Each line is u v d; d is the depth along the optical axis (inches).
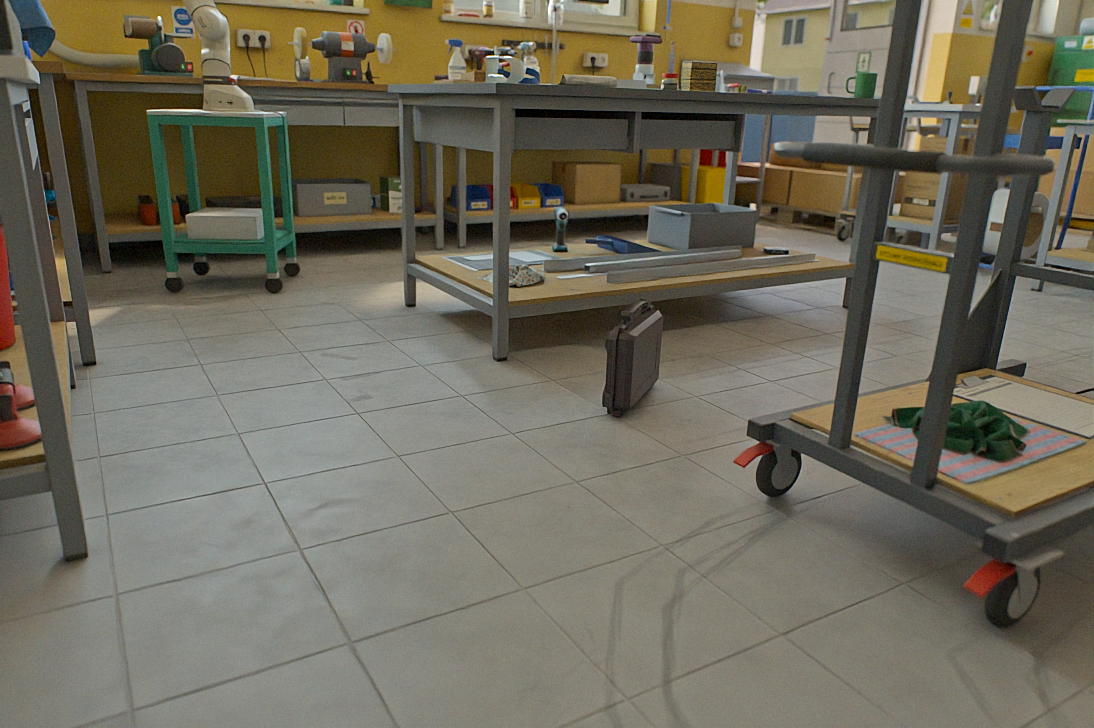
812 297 142.29
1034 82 312.85
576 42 208.00
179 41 162.85
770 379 98.20
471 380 94.93
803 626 51.34
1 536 59.09
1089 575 57.89
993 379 74.56
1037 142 71.94
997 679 46.91
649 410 87.05
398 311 125.04
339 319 119.57
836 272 130.02
